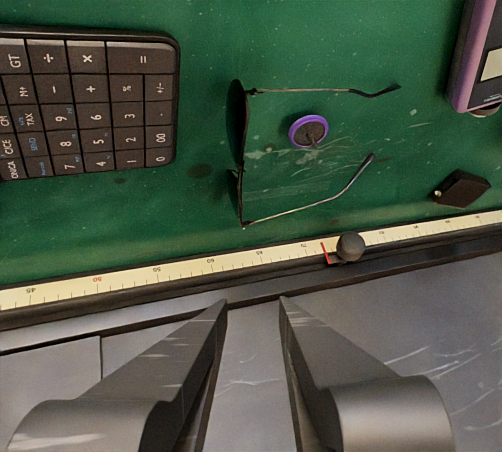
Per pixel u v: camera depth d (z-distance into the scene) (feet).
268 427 1.217
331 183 1.448
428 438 0.247
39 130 0.865
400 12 1.041
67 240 1.206
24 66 0.765
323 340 0.373
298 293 1.509
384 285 1.640
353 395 0.259
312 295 1.532
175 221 1.309
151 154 1.020
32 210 1.086
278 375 1.318
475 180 1.704
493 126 1.541
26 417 0.232
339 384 0.305
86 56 0.795
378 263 1.645
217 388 1.249
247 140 1.170
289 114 1.155
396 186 1.605
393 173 1.535
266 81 1.050
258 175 1.290
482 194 1.807
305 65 1.056
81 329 1.217
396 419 0.250
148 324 1.300
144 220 1.258
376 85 1.190
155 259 1.412
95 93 0.854
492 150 1.659
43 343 1.175
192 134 1.089
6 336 1.157
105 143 0.948
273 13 0.926
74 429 0.228
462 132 1.500
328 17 0.981
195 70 0.960
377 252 1.739
